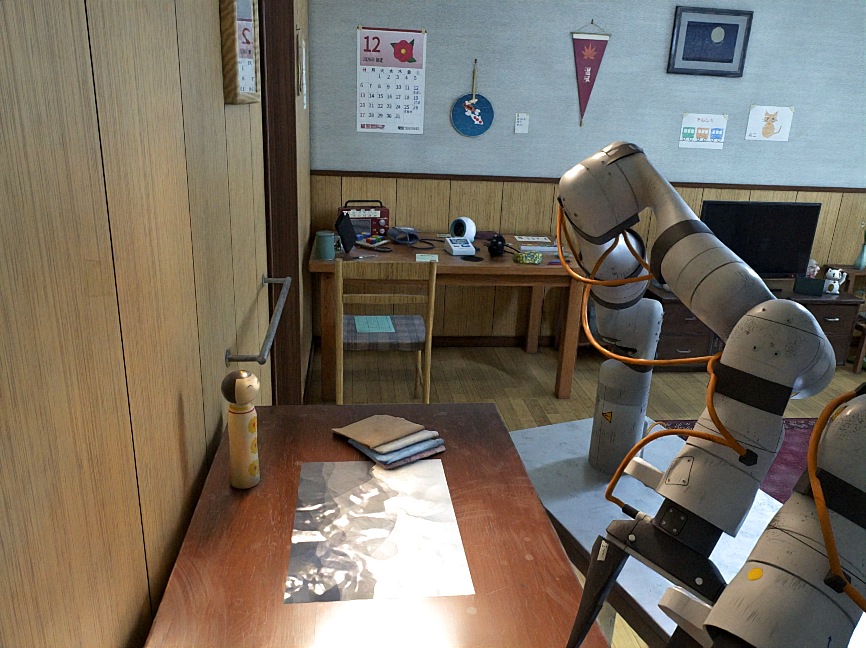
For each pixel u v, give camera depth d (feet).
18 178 1.458
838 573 1.328
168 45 2.670
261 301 5.579
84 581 1.833
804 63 13.167
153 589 2.488
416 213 13.141
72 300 1.747
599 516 3.669
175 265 2.790
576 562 3.491
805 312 1.884
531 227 13.525
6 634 1.413
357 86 12.258
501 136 12.876
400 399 11.522
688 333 12.914
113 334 2.053
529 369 13.102
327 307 10.778
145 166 2.372
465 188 13.107
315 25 11.854
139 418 2.313
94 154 1.895
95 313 1.906
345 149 12.589
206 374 3.411
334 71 12.133
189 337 3.041
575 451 4.349
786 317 1.876
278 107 8.539
